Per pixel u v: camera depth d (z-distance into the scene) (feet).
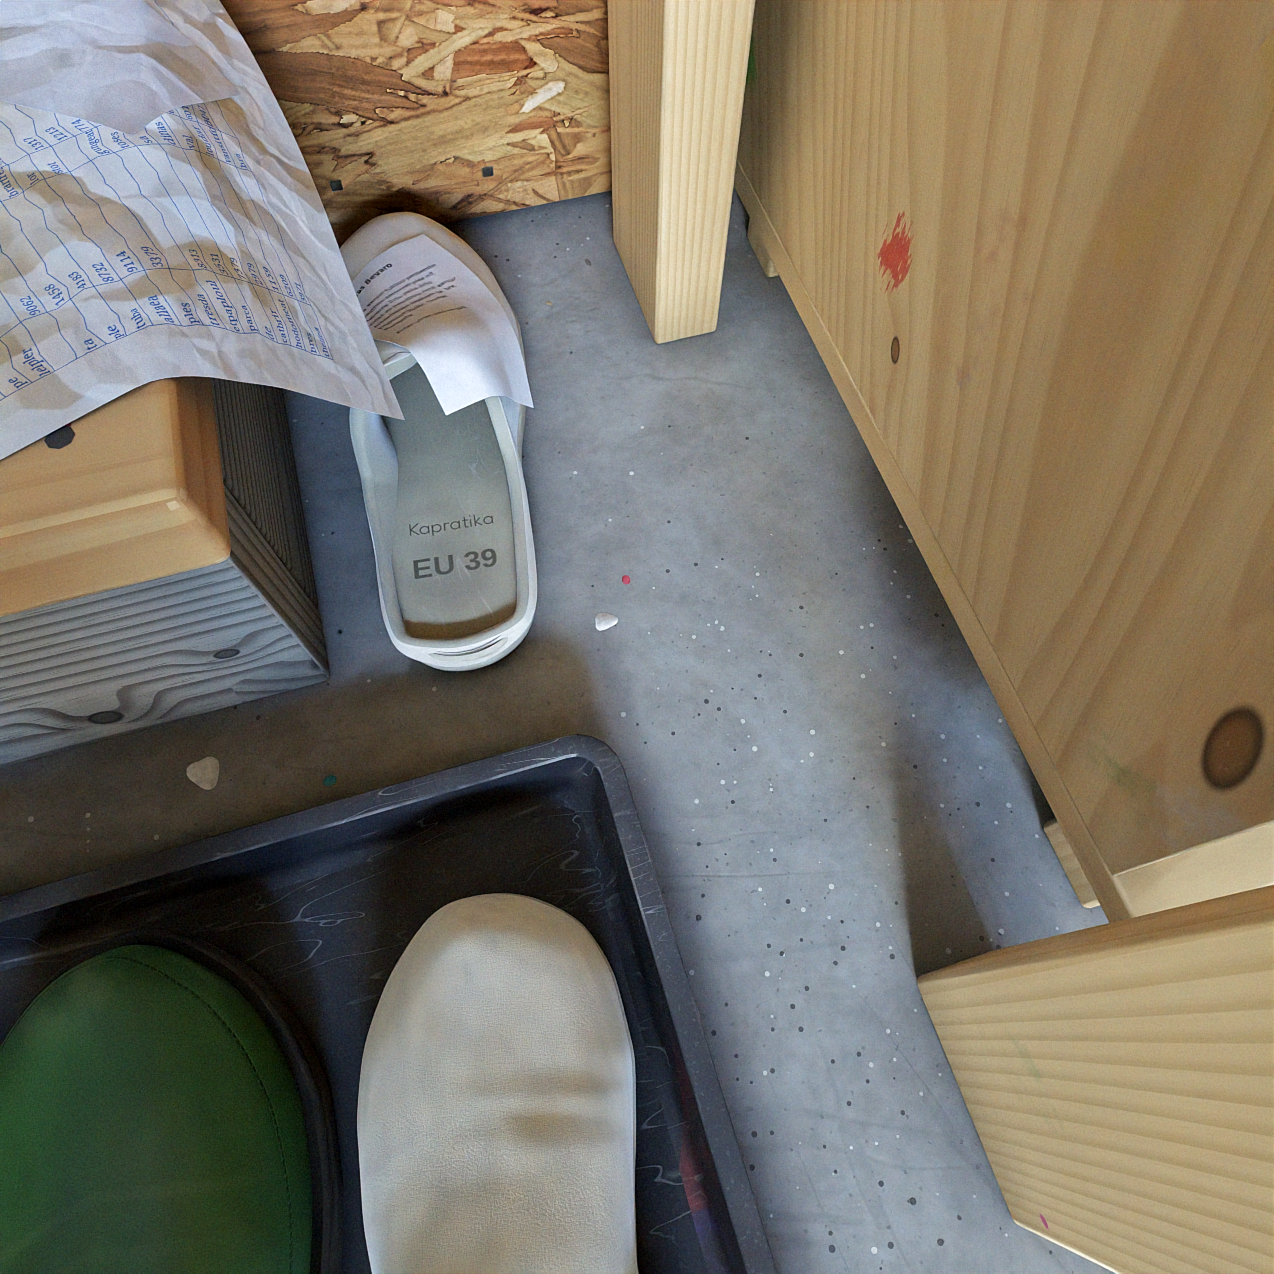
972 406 1.015
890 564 1.431
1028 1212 0.983
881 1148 1.073
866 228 1.144
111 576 0.840
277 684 1.286
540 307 1.664
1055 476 0.902
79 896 1.096
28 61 1.024
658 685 1.334
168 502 0.778
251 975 1.083
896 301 1.119
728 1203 0.964
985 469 1.024
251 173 1.090
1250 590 0.702
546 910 1.068
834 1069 1.110
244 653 1.180
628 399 1.571
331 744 1.287
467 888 1.188
